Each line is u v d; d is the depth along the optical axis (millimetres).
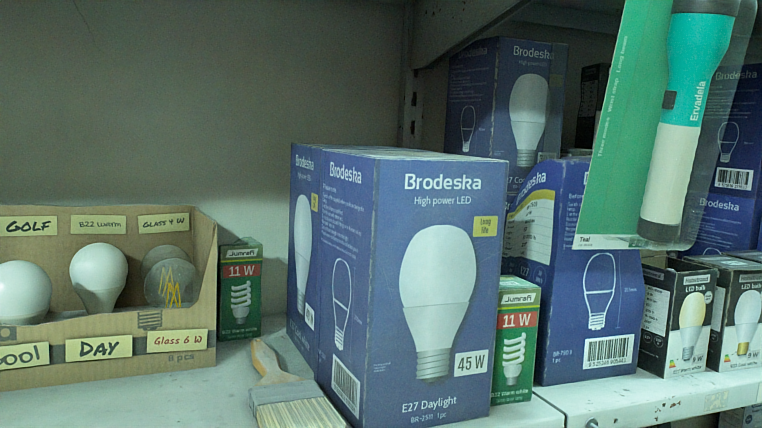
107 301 666
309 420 495
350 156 510
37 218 669
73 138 702
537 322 574
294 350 686
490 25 679
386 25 833
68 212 681
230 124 770
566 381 631
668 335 650
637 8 506
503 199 519
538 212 626
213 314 621
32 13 668
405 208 480
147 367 601
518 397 579
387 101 851
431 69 870
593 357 640
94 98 704
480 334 531
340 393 541
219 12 745
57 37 681
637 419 599
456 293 514
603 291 633
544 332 616
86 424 500
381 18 829
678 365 663
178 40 731
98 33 696
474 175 503
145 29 715
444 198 495
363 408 493
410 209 483
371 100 841
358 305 500
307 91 803
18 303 554
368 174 476
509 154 726
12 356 546
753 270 678
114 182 726
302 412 508
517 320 566
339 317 544
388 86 848
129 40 710
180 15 728
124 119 720
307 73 800
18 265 566
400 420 509
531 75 723
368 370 489
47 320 664
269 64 778
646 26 515
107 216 698
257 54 770
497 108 709
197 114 752
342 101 825
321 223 580
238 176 784
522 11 891
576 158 714
